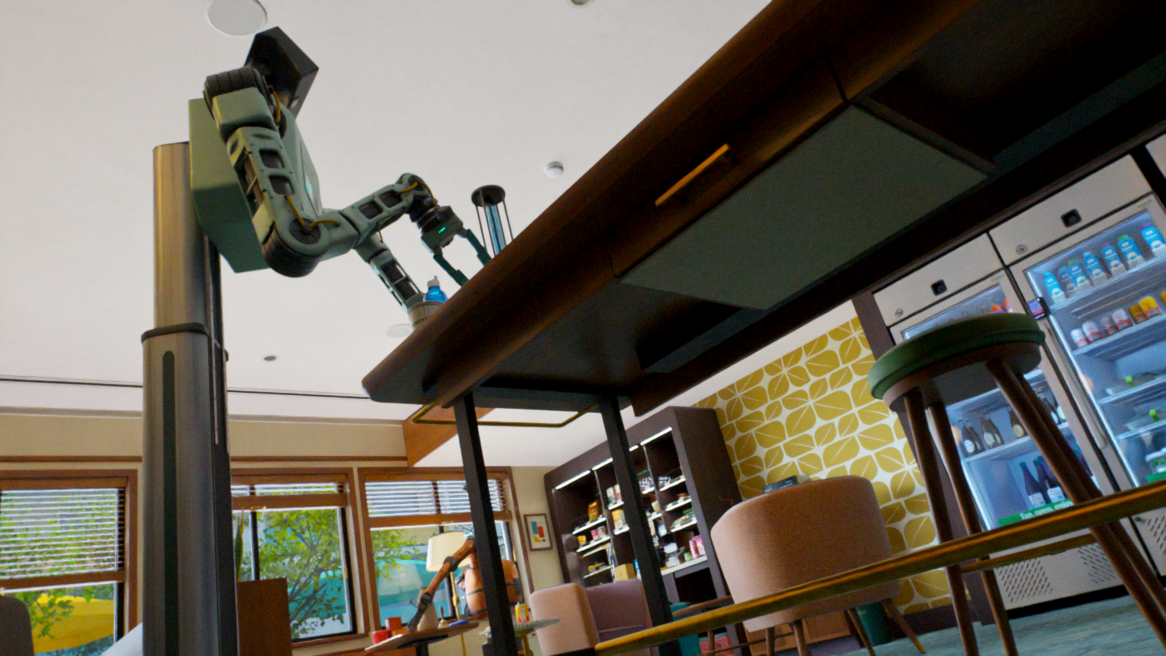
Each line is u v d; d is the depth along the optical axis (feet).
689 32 11.960
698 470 21.911
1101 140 4.292
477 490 5.520
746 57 3.399
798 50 3.397
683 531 22.990
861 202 4.121
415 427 23.625
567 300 4.623
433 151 13.159
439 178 13.849
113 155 11.666
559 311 4.669
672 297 5.400
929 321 16.566
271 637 8.059
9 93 10.277
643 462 25.494
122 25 9.735
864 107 3.407
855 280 5.325
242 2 9.792
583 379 6.465
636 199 4.185
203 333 4.774
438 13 10.617
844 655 16.358
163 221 5.053
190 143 5.006
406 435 23.988
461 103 12.273
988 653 8.097
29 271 13.705
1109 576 13.078
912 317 16.155
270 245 4.405
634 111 13.357
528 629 13.919
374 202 4.970
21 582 16.837
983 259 15.142
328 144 12.455
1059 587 13.612
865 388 20.019
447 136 12.897
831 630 18.141
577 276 4.576
